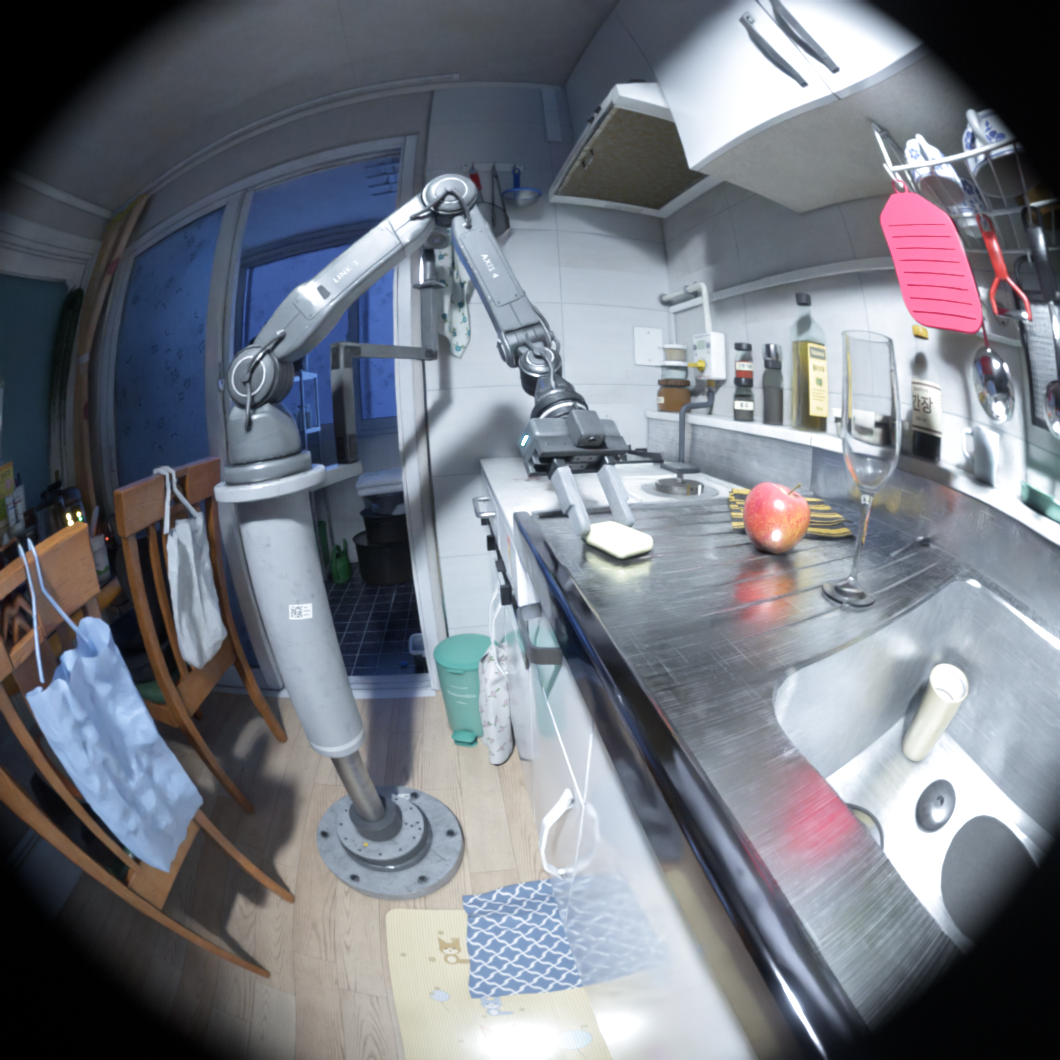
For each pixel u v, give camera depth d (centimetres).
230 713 119.9
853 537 40.0
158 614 73.9
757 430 75.4
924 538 36.0
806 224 53.0
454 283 108.4
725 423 86.5
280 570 52.4
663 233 111.9
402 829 75.7
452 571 132.1
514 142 95.9
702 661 23.2
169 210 73.9
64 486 81.7
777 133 27.1
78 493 67.6
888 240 19.0
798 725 22.9
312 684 57.8
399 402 119.0
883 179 20.9
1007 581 17.3
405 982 34.0
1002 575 18.7
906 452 44.3
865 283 44.5
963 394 28.8
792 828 10.3
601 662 23.4
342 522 265.9
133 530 56.1
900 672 25.8
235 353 230.8
